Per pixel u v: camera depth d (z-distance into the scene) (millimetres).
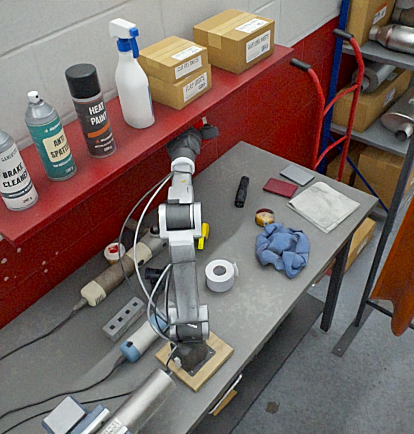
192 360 1125
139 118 1100
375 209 2630
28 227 895
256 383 1859
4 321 1288
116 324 1235
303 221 1523
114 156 1048
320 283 2422
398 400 1957
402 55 2058
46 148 931
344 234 1470
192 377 1133
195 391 1115
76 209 1319
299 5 1783
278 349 1962
